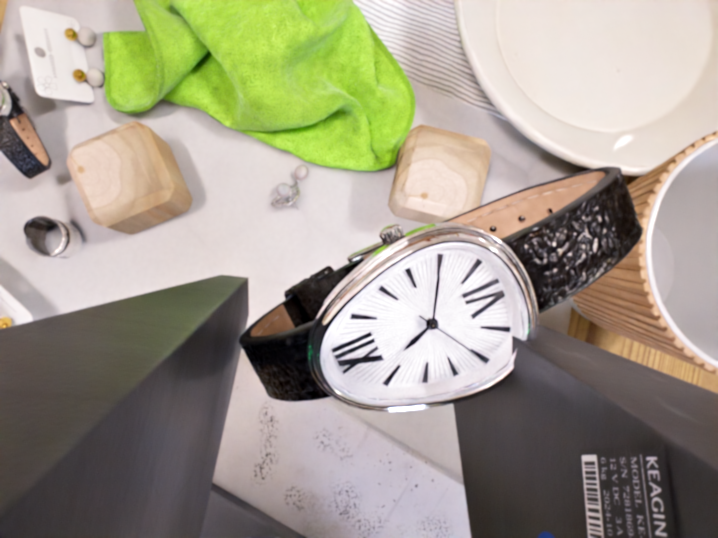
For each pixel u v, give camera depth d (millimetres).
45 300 297
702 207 273
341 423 282
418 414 303
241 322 94
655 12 311
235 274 302
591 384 52
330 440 281
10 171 299
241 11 267
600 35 309
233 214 303
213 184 303
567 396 55
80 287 298
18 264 297
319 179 306
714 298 275
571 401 54
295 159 306
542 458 59
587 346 71
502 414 72
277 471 280
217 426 79
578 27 309
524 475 63
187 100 292
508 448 69
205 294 75
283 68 271
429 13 311
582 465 51
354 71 298
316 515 280
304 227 304
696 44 311
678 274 305
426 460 285
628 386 53
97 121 302
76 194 300
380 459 282
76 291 298
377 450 282
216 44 267
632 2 311
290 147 298
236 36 263
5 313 289
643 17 310
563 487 54
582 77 307
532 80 306
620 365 62
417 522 281
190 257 301
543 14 308
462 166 264
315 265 304
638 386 54
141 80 295
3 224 297
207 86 293
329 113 284
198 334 57
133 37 297
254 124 284
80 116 302
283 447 280
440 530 282
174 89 294
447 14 311
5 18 302
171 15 286
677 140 286
